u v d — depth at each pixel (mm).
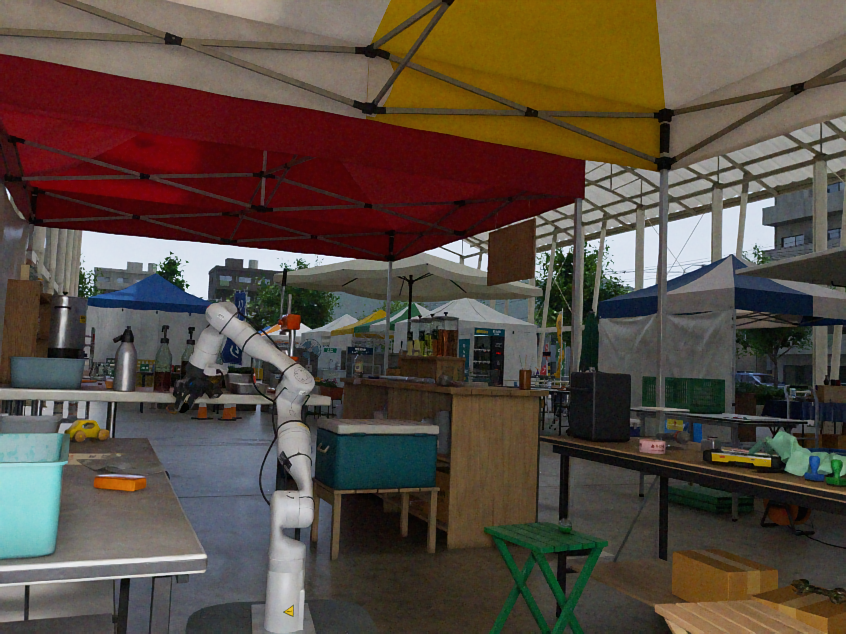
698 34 2989
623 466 2560
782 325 12973
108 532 1073
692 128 3393
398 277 11643
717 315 10372
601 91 3380
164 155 5576
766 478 1996
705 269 12192
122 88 3199
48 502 932
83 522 1130
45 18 2502
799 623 1623
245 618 1884
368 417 5856
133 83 3218
